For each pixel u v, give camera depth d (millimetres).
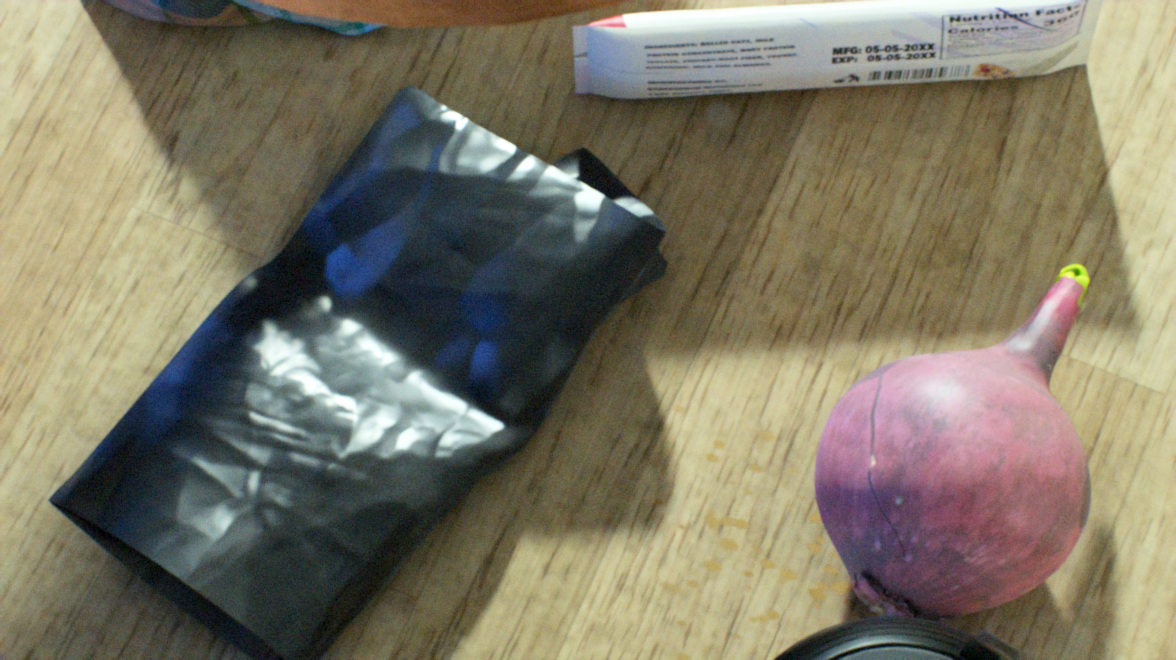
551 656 930
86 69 999
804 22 955
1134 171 982
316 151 988
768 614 932
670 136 988
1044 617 932
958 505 872
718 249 974
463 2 482
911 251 973
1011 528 875
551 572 939
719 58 962
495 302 941
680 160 985
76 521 928
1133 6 1002
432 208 953
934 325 965
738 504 945
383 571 923
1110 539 940
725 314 967
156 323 969
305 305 958
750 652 929
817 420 954
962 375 888
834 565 938
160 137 991
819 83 983
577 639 931
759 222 977
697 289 970
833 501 894
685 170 984
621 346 964
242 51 1001
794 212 978
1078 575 936
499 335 940
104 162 988
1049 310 919
